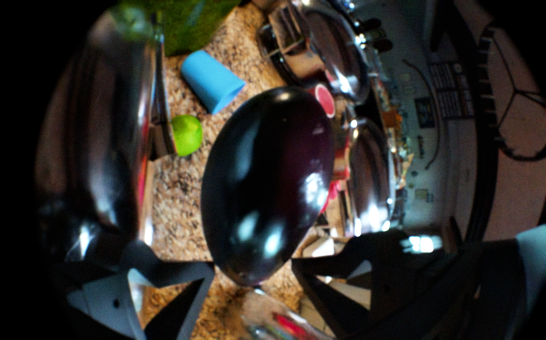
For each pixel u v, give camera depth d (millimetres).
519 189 799
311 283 74
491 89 1000
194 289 57
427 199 5767
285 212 50
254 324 167
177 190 174
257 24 249
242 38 226
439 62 1208
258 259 60
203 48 168
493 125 641
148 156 61
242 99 250
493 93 991
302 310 356
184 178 182
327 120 53
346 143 321
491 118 659
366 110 2110
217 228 52
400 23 3353
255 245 54
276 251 60
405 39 3789
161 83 61
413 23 2655
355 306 56
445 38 1694
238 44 222
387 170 344
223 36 191
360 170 300
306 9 174
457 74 1093
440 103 1574
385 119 1936
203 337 163
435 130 5173
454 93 1308
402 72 4911
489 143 1640
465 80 1040
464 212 3898
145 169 59
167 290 143
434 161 5782
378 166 317
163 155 71
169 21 64
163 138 69
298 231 60
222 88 162
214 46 183
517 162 805
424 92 4718
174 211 170
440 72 1297
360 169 300
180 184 177
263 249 56
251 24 235
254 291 252
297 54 261
